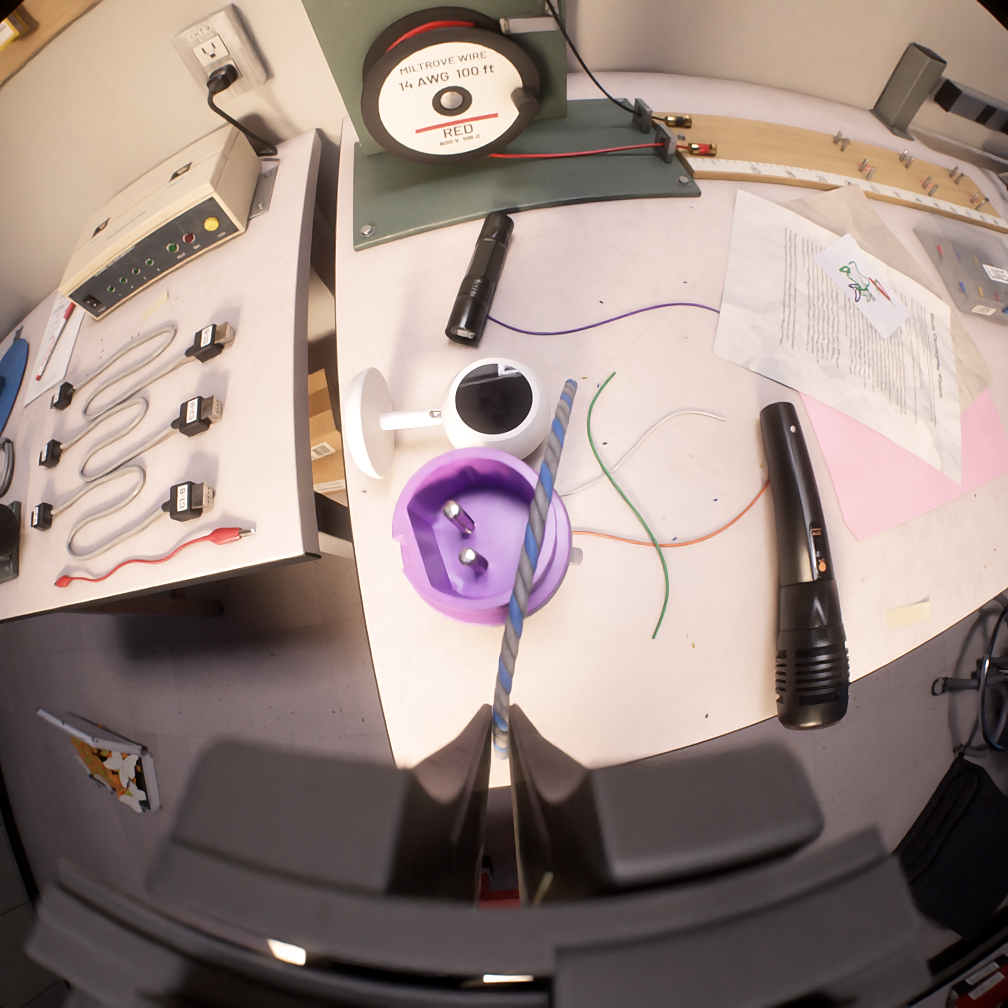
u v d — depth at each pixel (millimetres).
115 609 729
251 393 333
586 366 308
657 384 301
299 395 340
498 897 756
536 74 243
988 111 222
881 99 330
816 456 280
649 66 386
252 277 362
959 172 318
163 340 363
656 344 307
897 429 273
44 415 379
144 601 830
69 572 327
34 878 983
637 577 278
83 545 330
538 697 270
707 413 291
